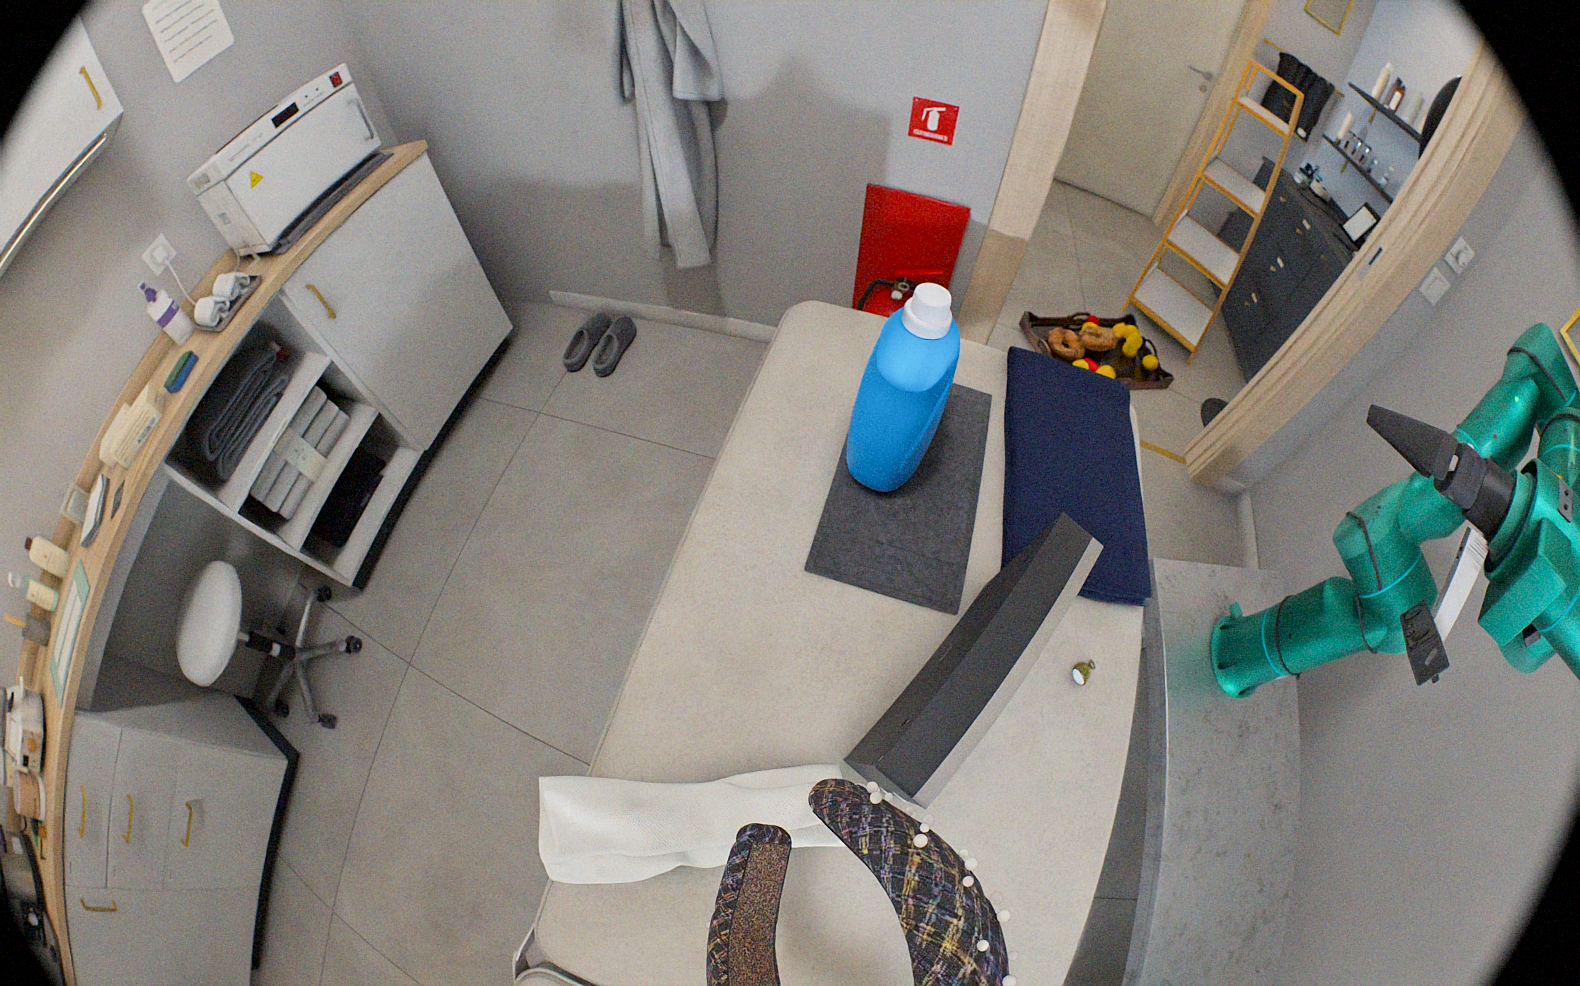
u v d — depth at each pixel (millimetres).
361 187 832
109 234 348
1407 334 558
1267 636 544
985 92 742
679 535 1373
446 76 916
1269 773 555
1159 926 476
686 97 832
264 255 767
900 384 514
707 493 729
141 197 397
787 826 469
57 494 375
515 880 971
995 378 801
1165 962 443
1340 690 712
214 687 954
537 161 1192
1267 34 854
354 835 973
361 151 826
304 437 995
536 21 770
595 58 867
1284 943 505
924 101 808
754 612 639
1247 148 1444
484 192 1333
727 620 636
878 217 1093
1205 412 1535
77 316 336
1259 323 1491
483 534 1384
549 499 1429
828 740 569
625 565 1338
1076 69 607
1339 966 308
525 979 436
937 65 726
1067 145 2077
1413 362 561
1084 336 1579
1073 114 702
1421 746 391
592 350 1676
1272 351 1402
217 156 454
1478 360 326
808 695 593
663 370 1628
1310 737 764
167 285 593
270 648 990
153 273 534
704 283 1510
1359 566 361
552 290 1729
